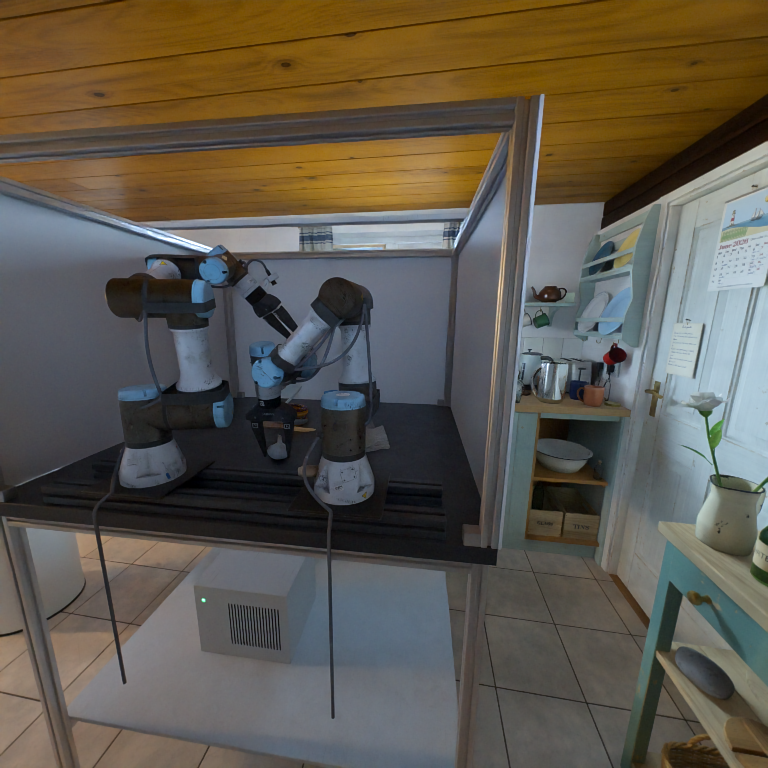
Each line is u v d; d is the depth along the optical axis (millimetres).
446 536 616
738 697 740
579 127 1181
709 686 738
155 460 703
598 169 1508
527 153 458
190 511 668
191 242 1308
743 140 1061
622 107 1069
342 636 1119
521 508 1764
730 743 650
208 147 532
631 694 1155
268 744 834
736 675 786
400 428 1224
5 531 743
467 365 1032
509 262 489
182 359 666
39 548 1372
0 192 732
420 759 808
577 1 715
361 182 1674
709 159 1191
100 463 819
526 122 457
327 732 859
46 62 899
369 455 979
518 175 466
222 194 1852
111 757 978
